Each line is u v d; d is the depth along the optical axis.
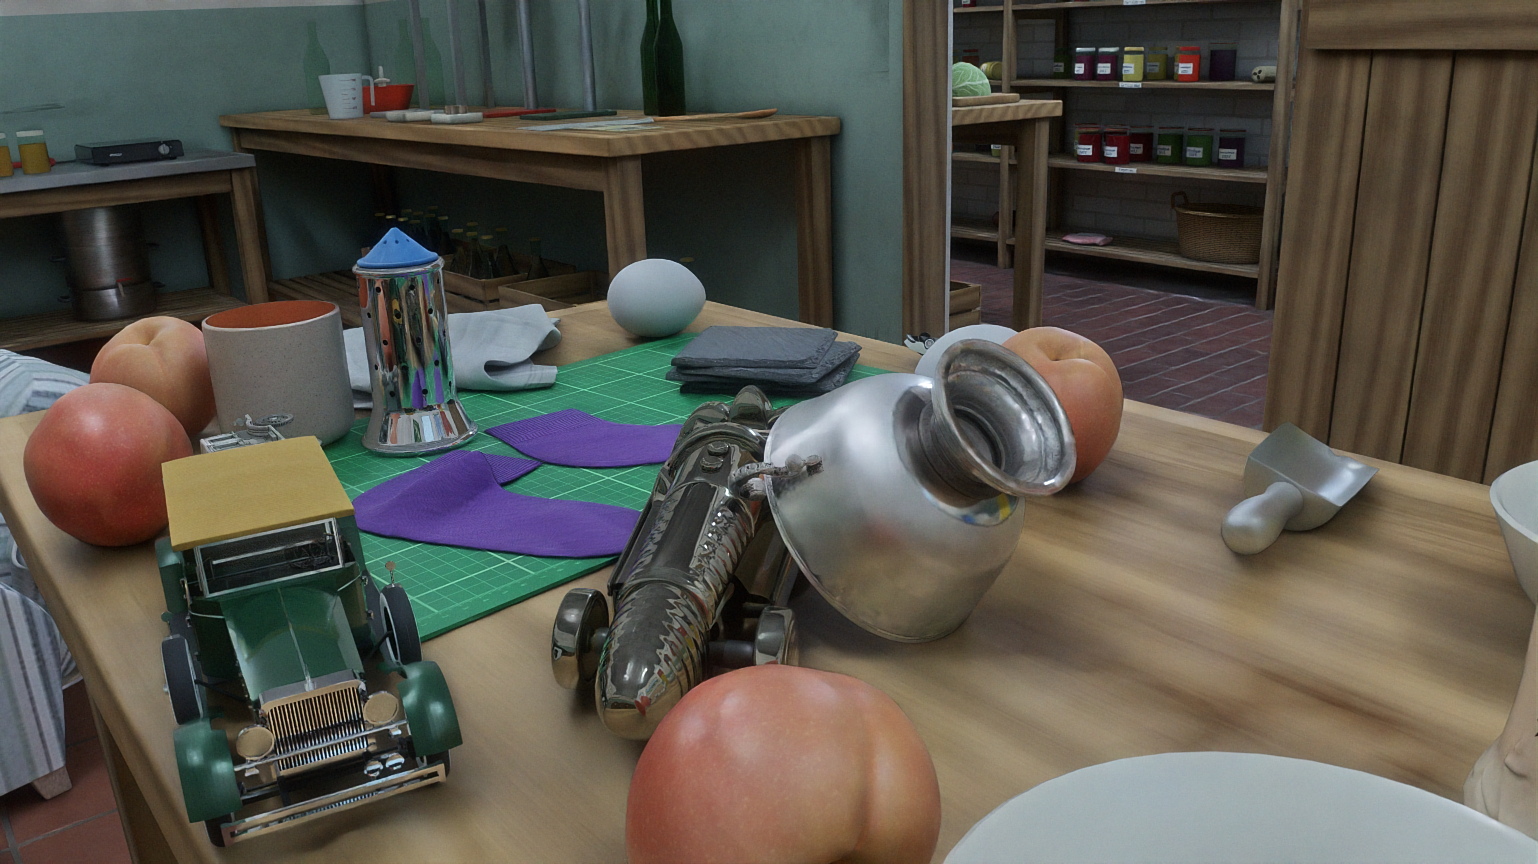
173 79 4.278
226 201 4.499
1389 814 0.268
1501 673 0.419
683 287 0.927
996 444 0.447
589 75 3.096
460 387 0.818
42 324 3.958
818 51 2.718
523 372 0.842
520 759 0.393
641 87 3.298
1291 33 4.126
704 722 0.281
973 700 0.419
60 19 3.999
